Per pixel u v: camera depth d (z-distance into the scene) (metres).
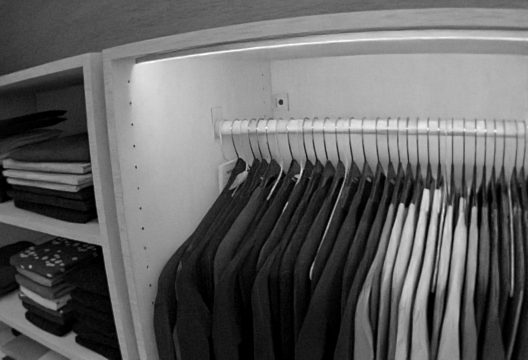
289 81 1.104
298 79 1.091
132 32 1.343
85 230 0.761
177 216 0.803
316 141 1.099
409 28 0.446
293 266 0.650
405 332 0.502
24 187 0.888
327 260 0.652
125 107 0.675
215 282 0.697
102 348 0.852
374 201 0.713
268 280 0.678
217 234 0.733
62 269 0.919
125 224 0.685
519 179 0.650
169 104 0.771
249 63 1.023
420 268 0.608
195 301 0.674
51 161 0.843
